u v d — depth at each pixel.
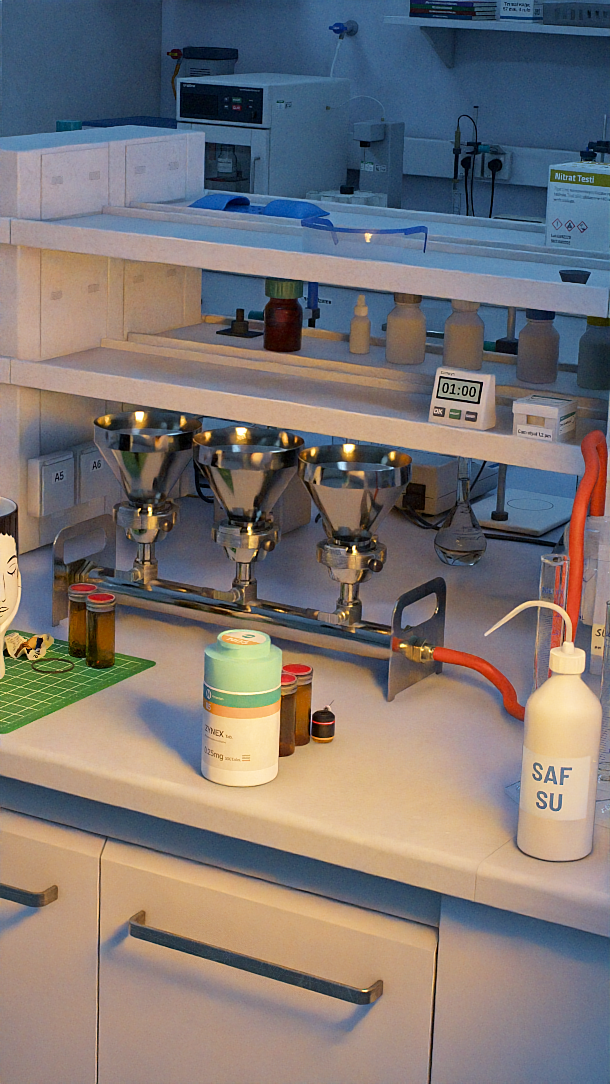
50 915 2.448
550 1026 2.150
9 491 3.074
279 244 2.887
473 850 2.147
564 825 2.112
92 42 6.849
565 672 2.094
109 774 2.320
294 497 3.243
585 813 2.118
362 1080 2.278
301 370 3.018
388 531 3.290
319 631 2.639
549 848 2.120
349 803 2.252
